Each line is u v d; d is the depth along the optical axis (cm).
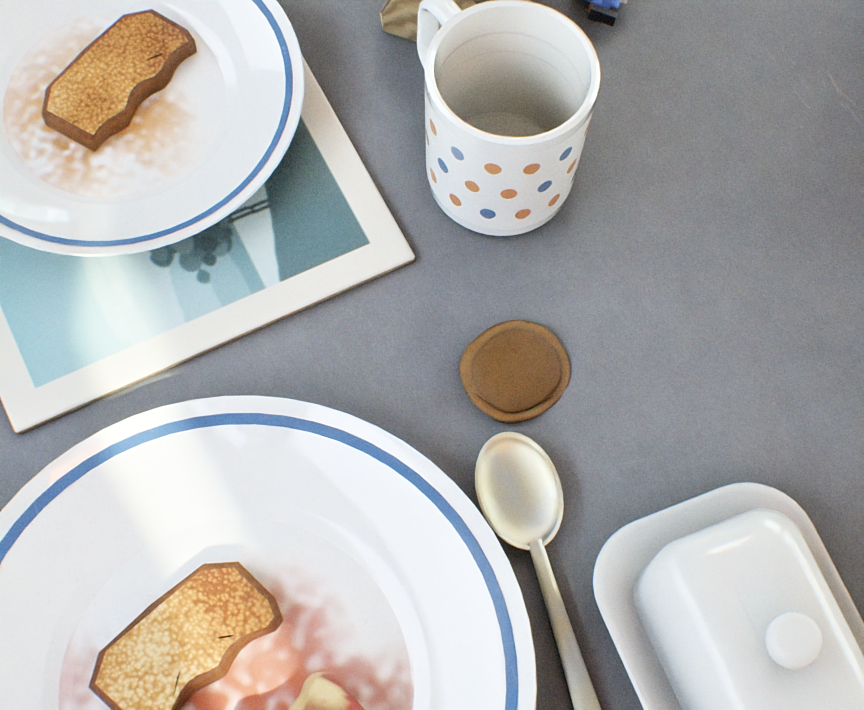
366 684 65.1
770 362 72.9
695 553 62.5
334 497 68.0
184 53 77.4
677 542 63.7
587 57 68.9
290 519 68.1
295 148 76.6
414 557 66.9
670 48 80.5
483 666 64.5
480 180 70.0
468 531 66.5
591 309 73.8
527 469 69.7
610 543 67.1
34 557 66.0
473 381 71.2
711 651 60.9
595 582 66.4
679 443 70.9
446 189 72.9
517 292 74.0
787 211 76.5
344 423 68.4
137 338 71.8
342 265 73.8
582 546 68.7
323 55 79.6
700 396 72.0
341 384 71.7
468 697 64.1
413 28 78.9
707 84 79.6
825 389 72.3
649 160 77.5
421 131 77.8
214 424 68.4
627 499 69.7
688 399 71.9
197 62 77.9
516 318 73.4
